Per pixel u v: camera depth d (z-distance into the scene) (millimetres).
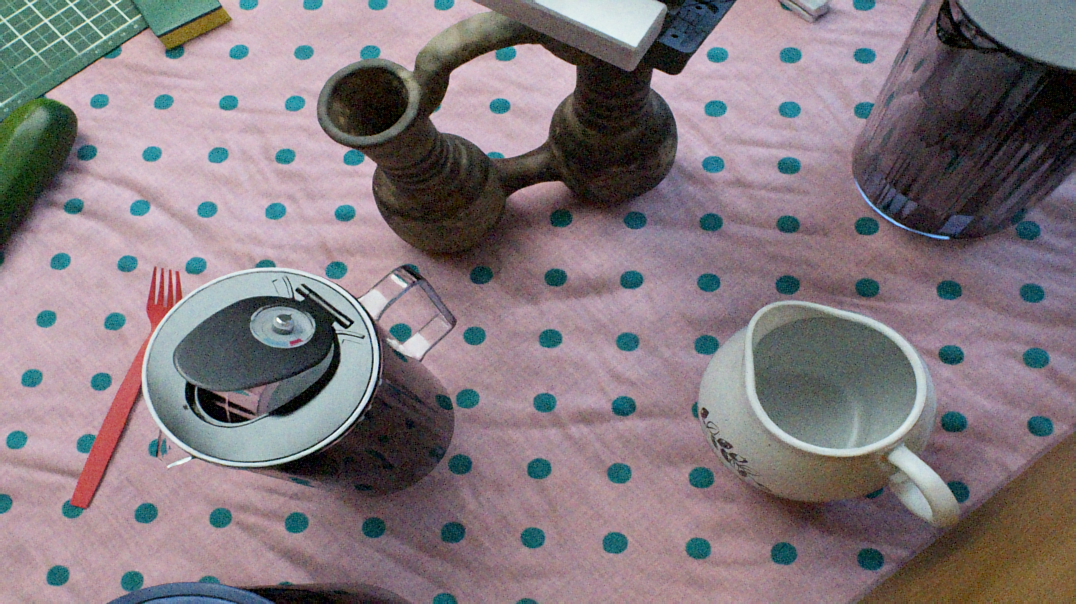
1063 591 364
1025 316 687
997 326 687
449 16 810
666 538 667
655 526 671
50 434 736
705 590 655
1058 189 712
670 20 444
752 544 660
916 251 710
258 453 486
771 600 649
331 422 487
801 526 661
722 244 726
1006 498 610
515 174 696
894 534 653
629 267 729
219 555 696
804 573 652
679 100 766
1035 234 704
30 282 776
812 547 656
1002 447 663
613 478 683
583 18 392
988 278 698
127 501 715
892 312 698
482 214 685
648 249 731
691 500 673
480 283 737
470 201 666
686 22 460
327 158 782
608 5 392
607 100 607
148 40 834
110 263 774
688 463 681
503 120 776
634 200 744
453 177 647
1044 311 687
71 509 717
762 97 759
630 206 743
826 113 749
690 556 662
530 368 713
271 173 783
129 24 838
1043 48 473
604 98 606
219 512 705
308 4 828
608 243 736
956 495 656
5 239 775
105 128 812
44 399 745
